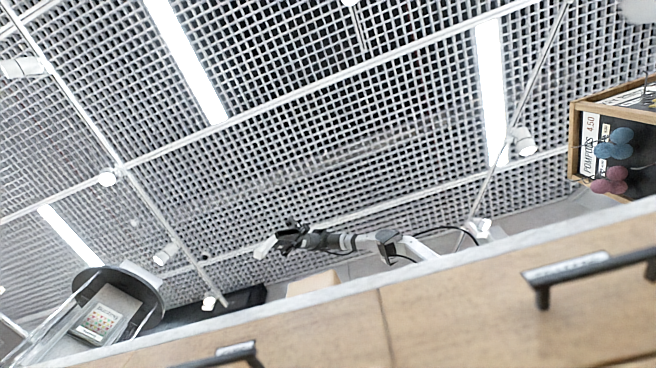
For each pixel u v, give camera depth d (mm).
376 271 3403
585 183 847
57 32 2505
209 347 390
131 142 3004
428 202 4124
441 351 270
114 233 3627
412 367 267
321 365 304
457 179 3185
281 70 3290
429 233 3531
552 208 3217
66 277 3982
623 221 318
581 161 940
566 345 234
